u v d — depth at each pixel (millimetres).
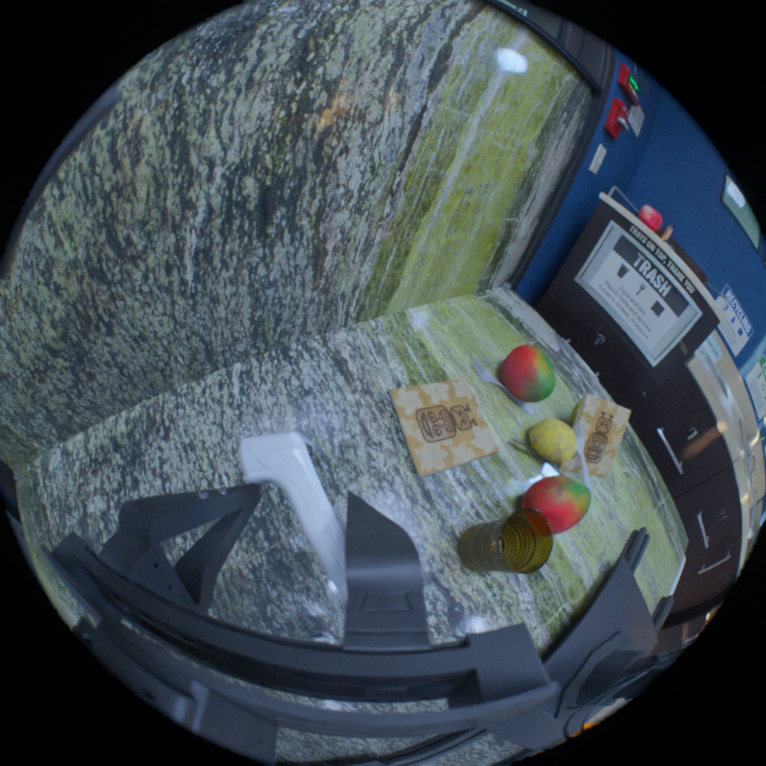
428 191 370
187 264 261
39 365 155
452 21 106
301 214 304
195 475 322
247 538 295
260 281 350
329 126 220
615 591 258
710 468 404
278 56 114
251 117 167
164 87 73
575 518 307
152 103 81
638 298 584
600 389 596
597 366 779
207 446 352
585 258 682
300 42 106
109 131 66
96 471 263
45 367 167
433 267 533
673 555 327
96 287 186
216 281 307
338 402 441
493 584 309
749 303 315
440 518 361
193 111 123
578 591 300
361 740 121
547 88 230
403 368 505
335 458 387
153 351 312
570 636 217
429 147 300
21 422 139
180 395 385
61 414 228
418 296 587
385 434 424
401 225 405
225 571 260
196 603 66
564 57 143
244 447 114
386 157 290
